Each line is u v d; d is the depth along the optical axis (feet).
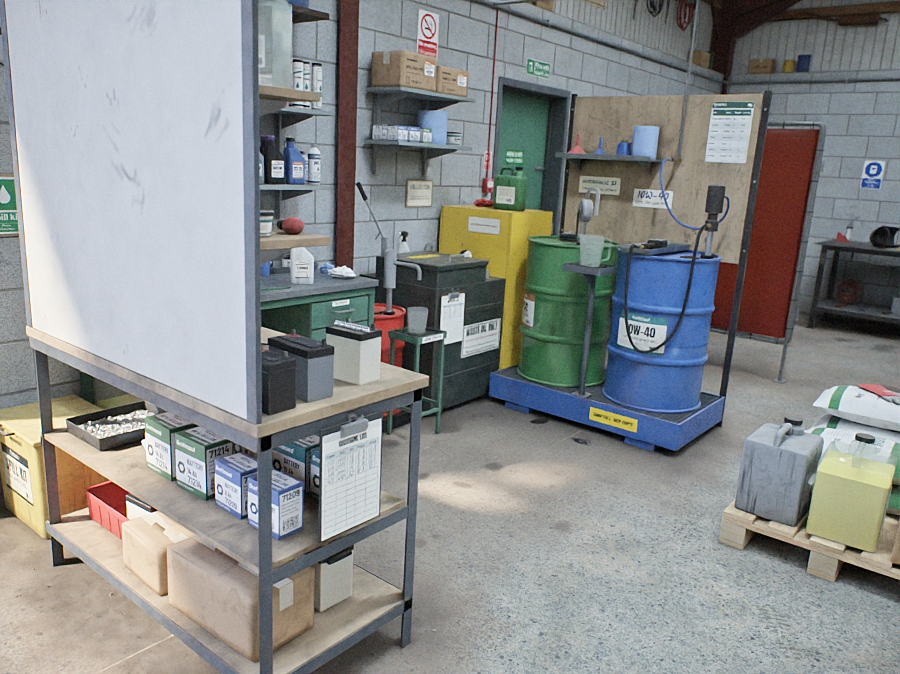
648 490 11.695
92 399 10.958
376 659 7.412
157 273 6.136
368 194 14.832
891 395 11.285
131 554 7.664
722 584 9.117
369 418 6.454
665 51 25.434
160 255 6.061
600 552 9.721
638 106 14.868
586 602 8.582
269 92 5.209
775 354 21.233
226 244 5.436
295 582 6.657
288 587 6.590
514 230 15.447
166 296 6.099
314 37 13.062
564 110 19.983
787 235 17.786
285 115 12.660
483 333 15.192
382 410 6.628
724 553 9.869
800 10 26.798
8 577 8.455
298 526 6.474
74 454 7.869
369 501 6.645
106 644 7.416
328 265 12.691
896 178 25.304
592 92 20.917
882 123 25.320
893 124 25.119
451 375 14.580
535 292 14.703
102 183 6.506
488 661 7.473
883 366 20.517
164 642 7.493
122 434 8.053
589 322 13.912
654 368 13.342
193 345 5.946
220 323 5.647
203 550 7.064
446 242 16.524
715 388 17.509
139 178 6.088
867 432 11.306
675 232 14.776
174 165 5.721
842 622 8.464
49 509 8.543
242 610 6.428
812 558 9.419
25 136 7.378
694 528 10.521
